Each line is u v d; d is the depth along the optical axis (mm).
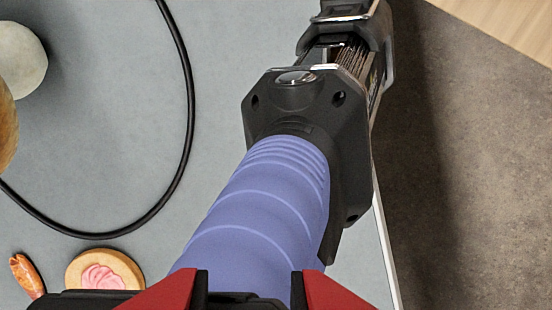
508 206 1432
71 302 134
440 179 1435
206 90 603
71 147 647
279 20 570
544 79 1324
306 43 341
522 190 1414
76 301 134
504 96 1349
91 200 665
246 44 582
